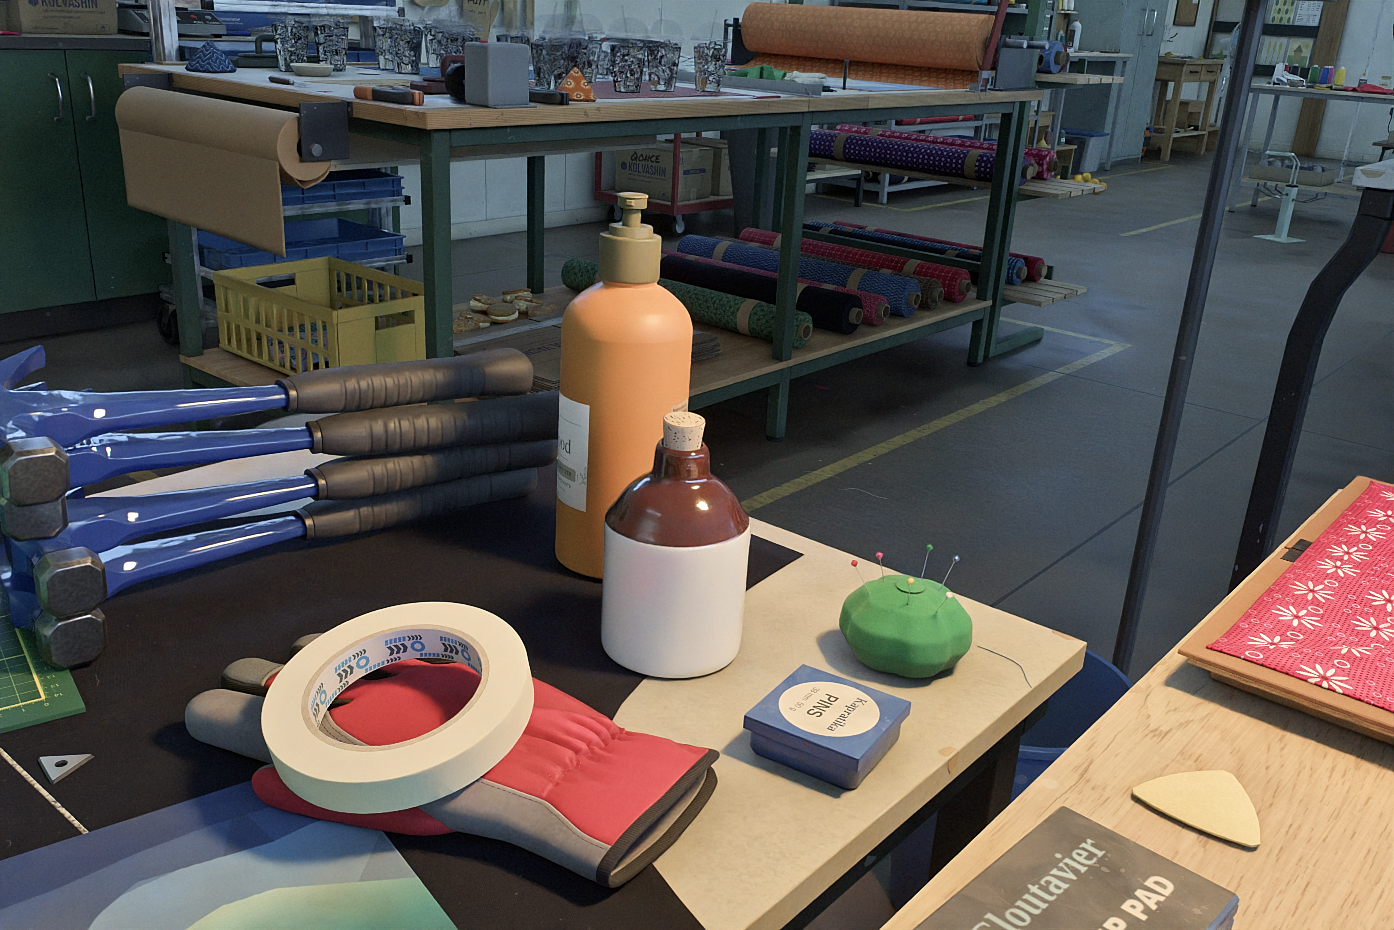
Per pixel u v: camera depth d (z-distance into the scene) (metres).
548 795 0.513
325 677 0.553
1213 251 1.535
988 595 2.486
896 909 1.592
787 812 0.550
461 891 0.489
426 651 0.579
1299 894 0.456
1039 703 0.680
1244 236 7.066
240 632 0.673
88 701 0.602
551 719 0.555
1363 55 11.517
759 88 3.060
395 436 0.760
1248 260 6.326
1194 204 8.251
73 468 0.675
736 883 0.504
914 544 2.705
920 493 2.995
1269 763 0.536
